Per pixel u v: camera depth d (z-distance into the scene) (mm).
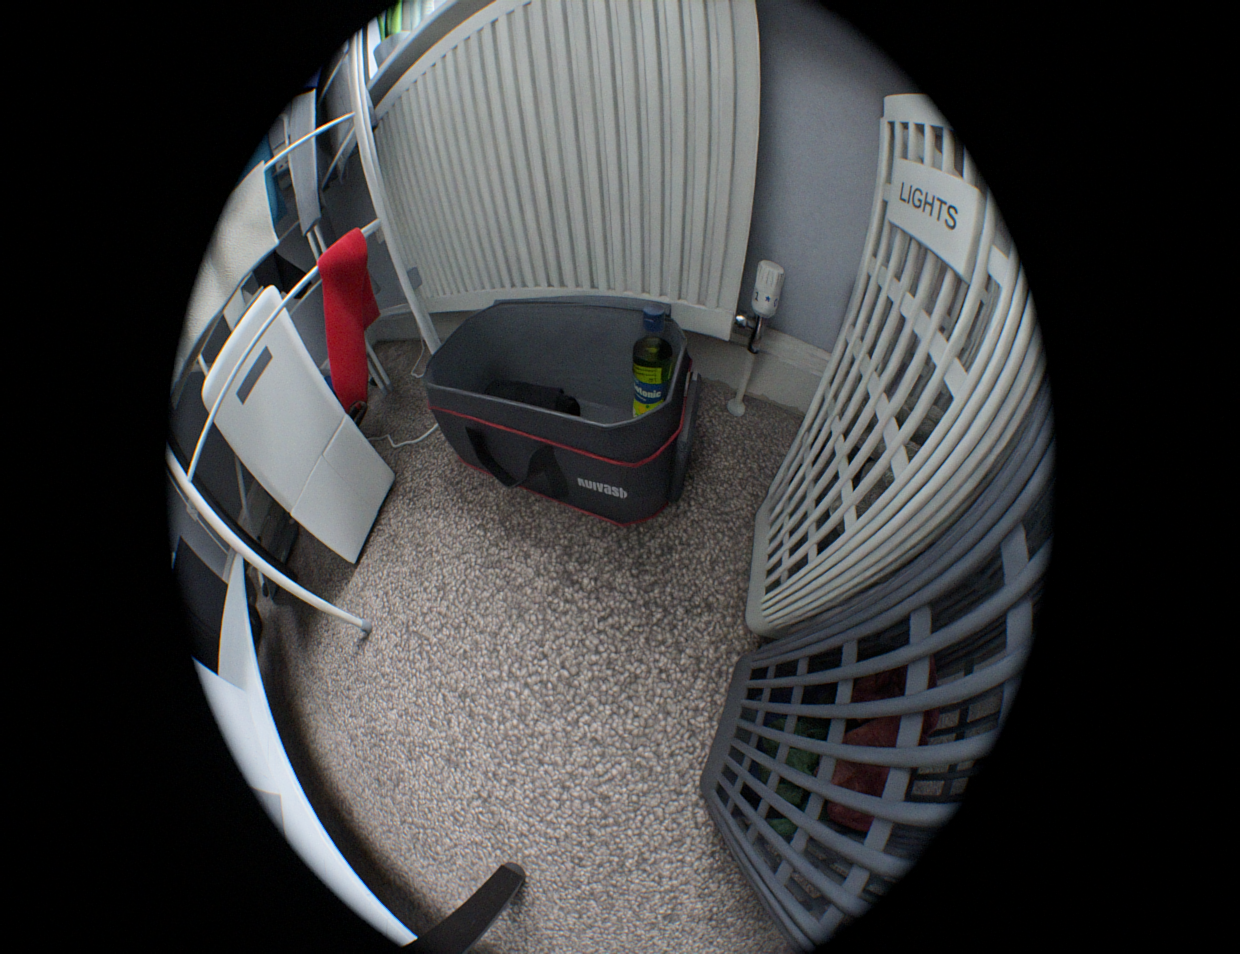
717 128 197
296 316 525
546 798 238
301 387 243
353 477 394
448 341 421
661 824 211
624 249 383
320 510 316
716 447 506
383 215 232
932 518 72
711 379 589
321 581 394
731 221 289
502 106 219
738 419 538
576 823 218
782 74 113
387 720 269
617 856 186
